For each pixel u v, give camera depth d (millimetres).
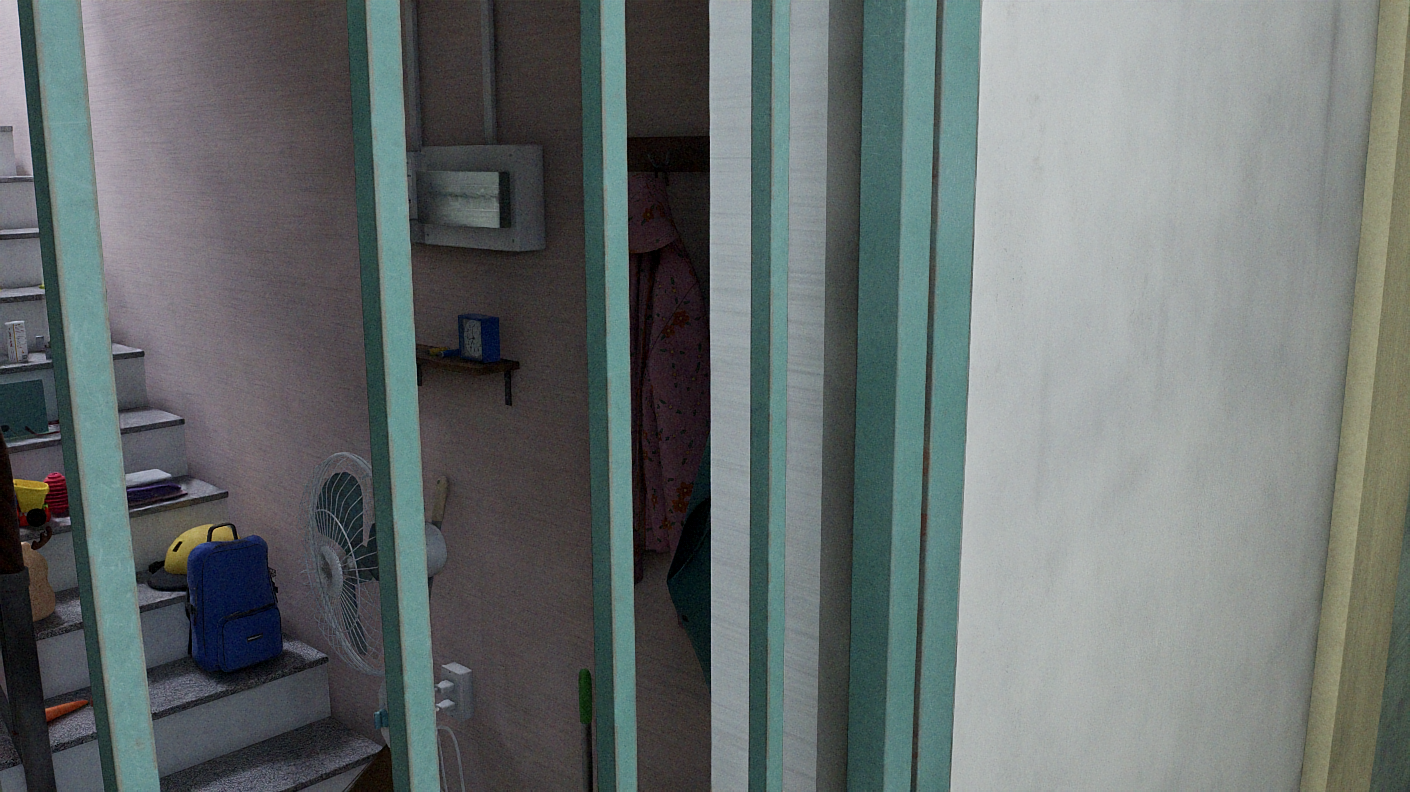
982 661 812
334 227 2942
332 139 2891
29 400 3386
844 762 864
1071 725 937
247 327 3333
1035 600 859
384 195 440
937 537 745
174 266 3602
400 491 462
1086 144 824
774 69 590
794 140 812
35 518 3127
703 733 2306
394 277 448
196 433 3668
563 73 2297
